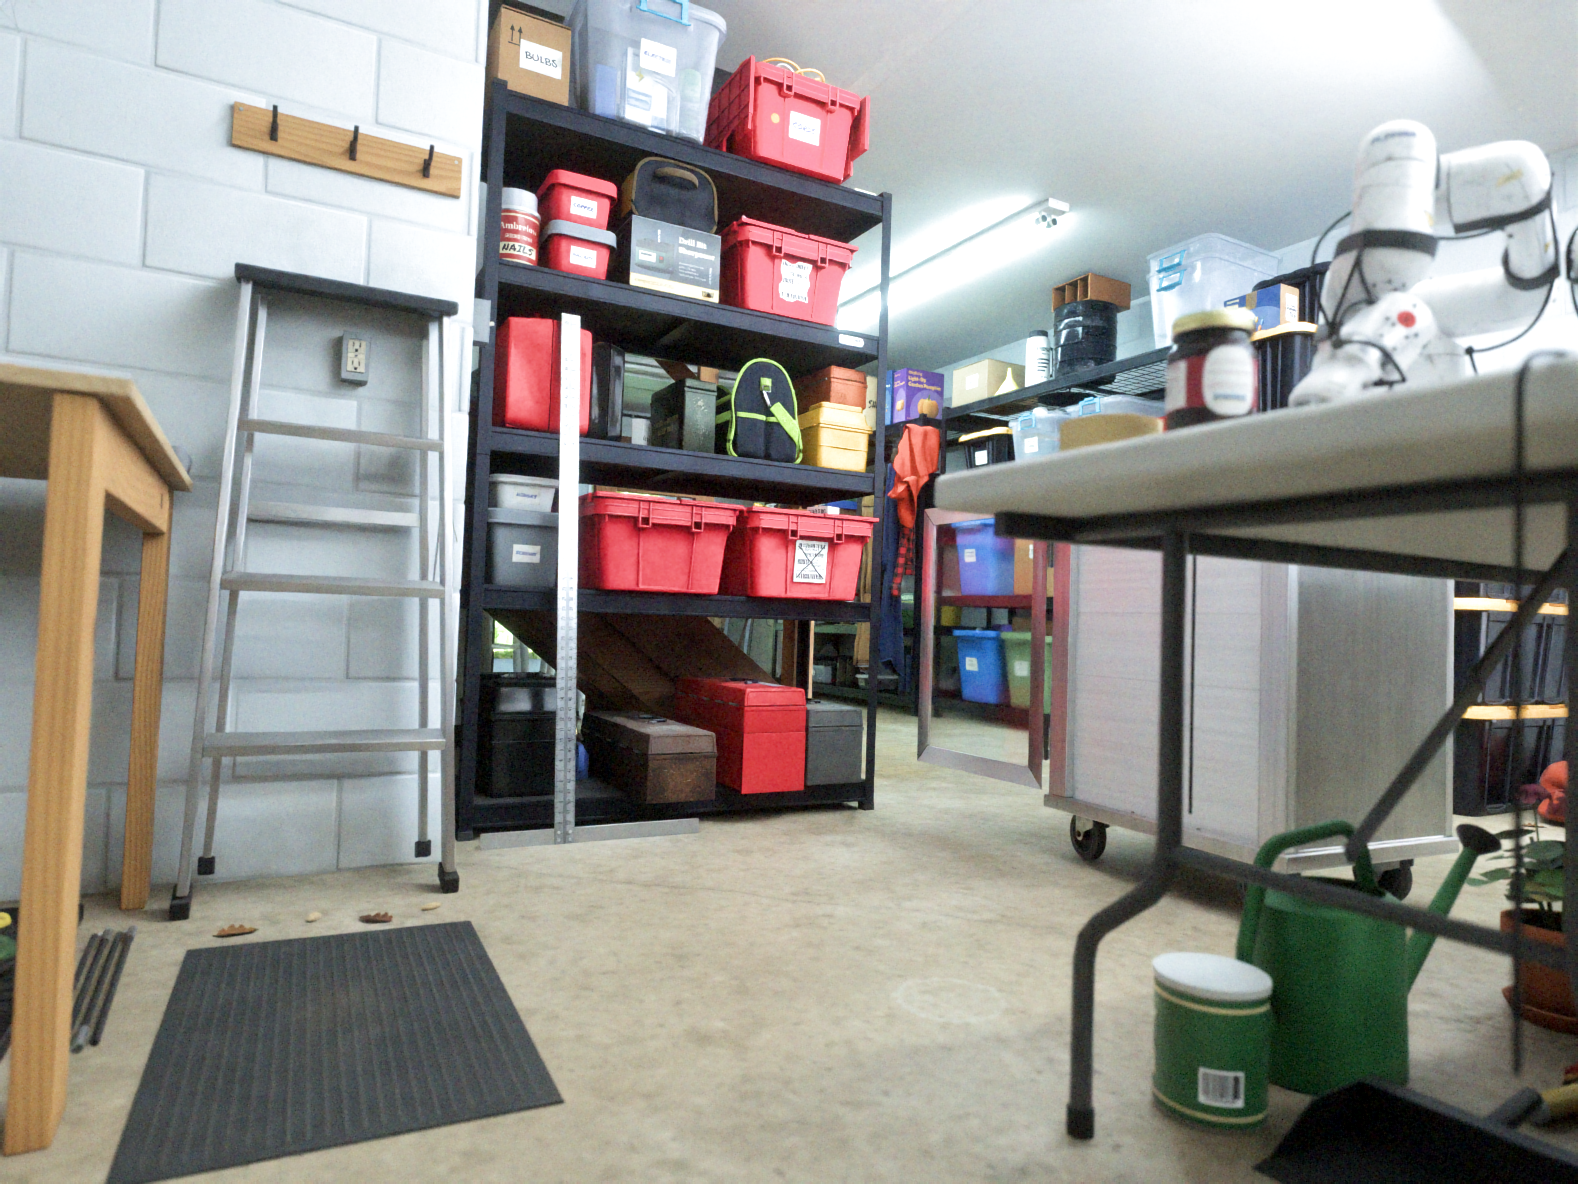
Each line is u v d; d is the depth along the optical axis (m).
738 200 3.041
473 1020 1.324
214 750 1.760
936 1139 1.064
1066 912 1.942
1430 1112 1.067
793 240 2.813
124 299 1.891
